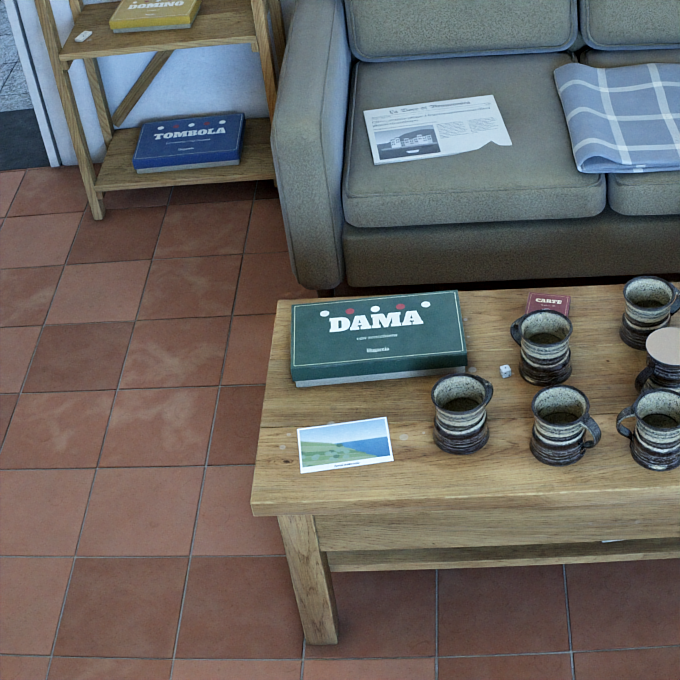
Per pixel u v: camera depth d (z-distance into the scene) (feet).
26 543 7.940
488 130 8.546
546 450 5.958
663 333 6.202
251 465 8.302
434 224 8.544
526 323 6.424
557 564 7.363
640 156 8.029
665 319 6.495
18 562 7.818
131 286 9.969
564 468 5.985
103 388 9.049
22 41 10.602
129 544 7.854
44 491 8.294
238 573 7.583
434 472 6.063
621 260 8.583
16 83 13.093
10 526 8.071
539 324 6.485
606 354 6.577
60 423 8.803
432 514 6.210
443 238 8.536
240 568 7.613
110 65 10.760
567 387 5.992
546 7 9.092
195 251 10.245
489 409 6.357
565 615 7.065
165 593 7.514
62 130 11.280
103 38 9.702
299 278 8.818
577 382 6.437
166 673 7.047
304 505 6.027
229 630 7.250
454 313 6.727
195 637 7.233
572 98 8.551
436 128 8.635
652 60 9.155
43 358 9.392
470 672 6.841
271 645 7.137
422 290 9.524
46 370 9.279
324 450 6.256
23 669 7.149
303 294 9.643
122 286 9.984
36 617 7.453
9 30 14.243
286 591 7.437
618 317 6.797
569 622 7.035
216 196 10.850
